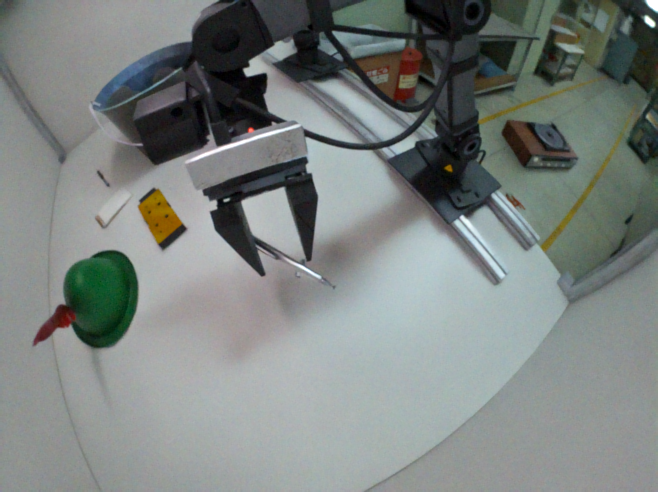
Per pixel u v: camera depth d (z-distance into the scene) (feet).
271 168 0.798
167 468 1.045
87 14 1.432
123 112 1.521
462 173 1.679
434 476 0.814
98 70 2.100
